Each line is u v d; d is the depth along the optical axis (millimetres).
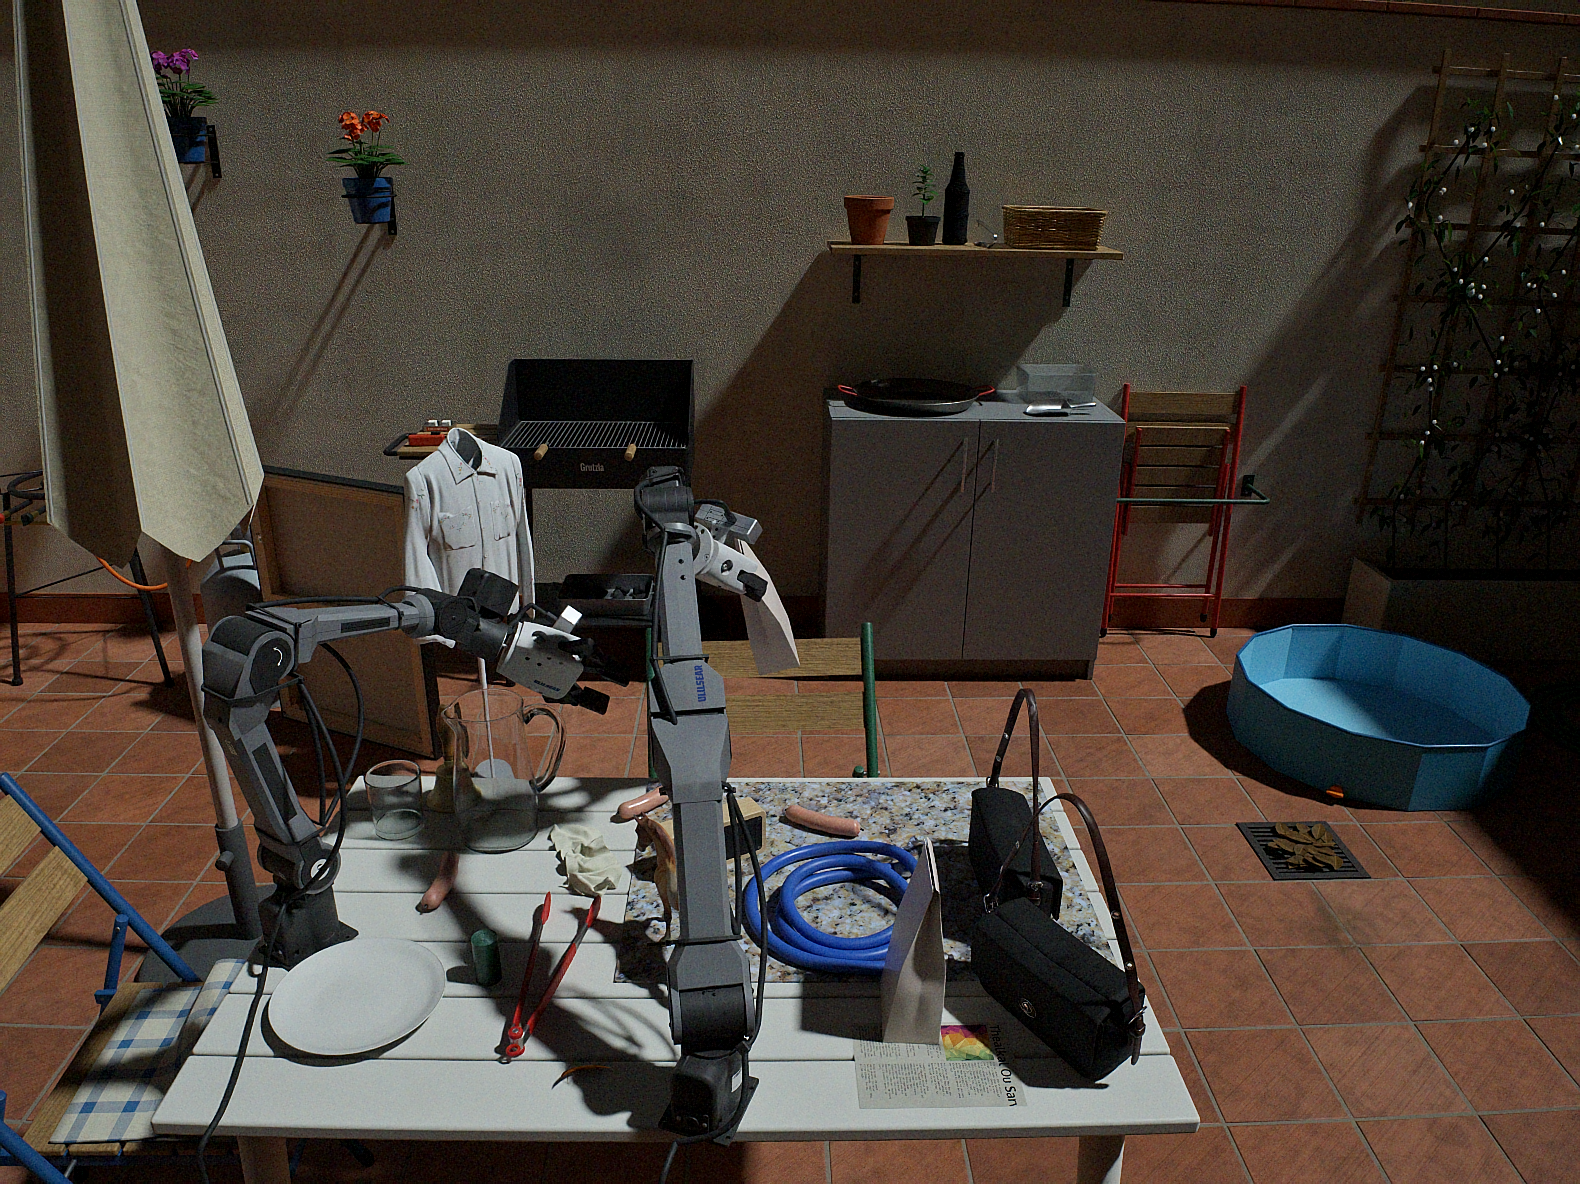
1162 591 4134
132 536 1872
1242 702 3348
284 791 1291
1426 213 3597
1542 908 2632
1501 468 3982
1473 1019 2291
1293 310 3756
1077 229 3428
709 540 1426
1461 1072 2153
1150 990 2380
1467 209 3638
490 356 3756
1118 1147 1237
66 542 3965
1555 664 3924
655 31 3394
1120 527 3984
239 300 3664
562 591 3753
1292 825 2959
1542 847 2868
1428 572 4019
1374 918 2603
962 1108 1175
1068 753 3314
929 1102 1182
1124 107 3504
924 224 3458
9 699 3512
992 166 3565
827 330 3751
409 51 3396
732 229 3622
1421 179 3578
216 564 3356
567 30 3387
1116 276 3703
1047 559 3581
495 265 3646
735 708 2128
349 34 3372
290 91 3428
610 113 3480
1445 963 2452
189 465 1916
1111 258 3439
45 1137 1422
